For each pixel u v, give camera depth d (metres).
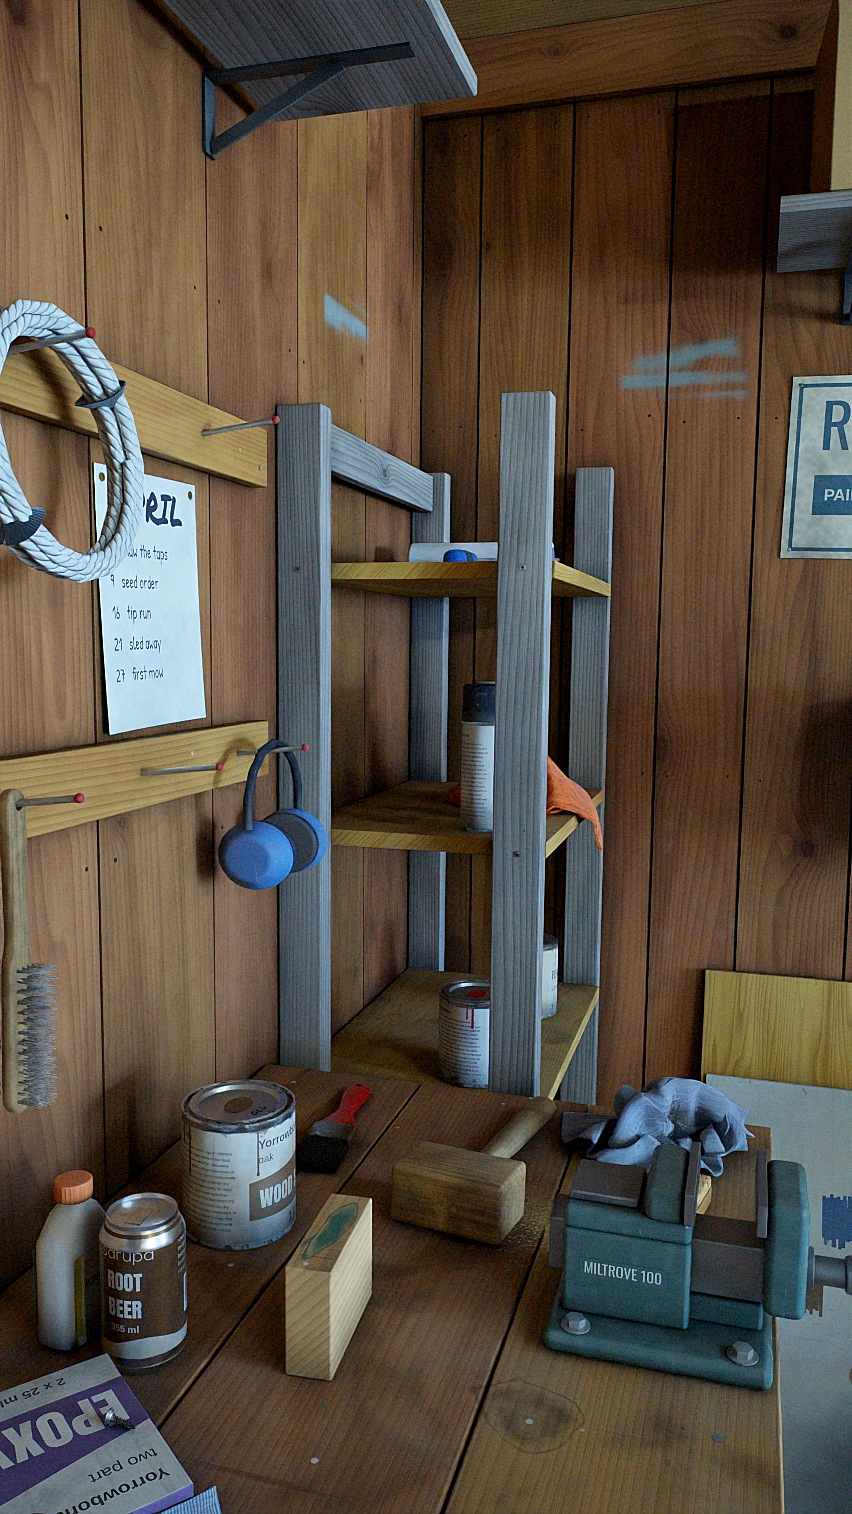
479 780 1.504
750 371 1.896
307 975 1.521
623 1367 0.878
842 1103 1.933
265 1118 1.047
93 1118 1.110
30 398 0.934
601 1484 0.756
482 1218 1.047
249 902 1.439
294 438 1.445
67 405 0.984
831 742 1.922
